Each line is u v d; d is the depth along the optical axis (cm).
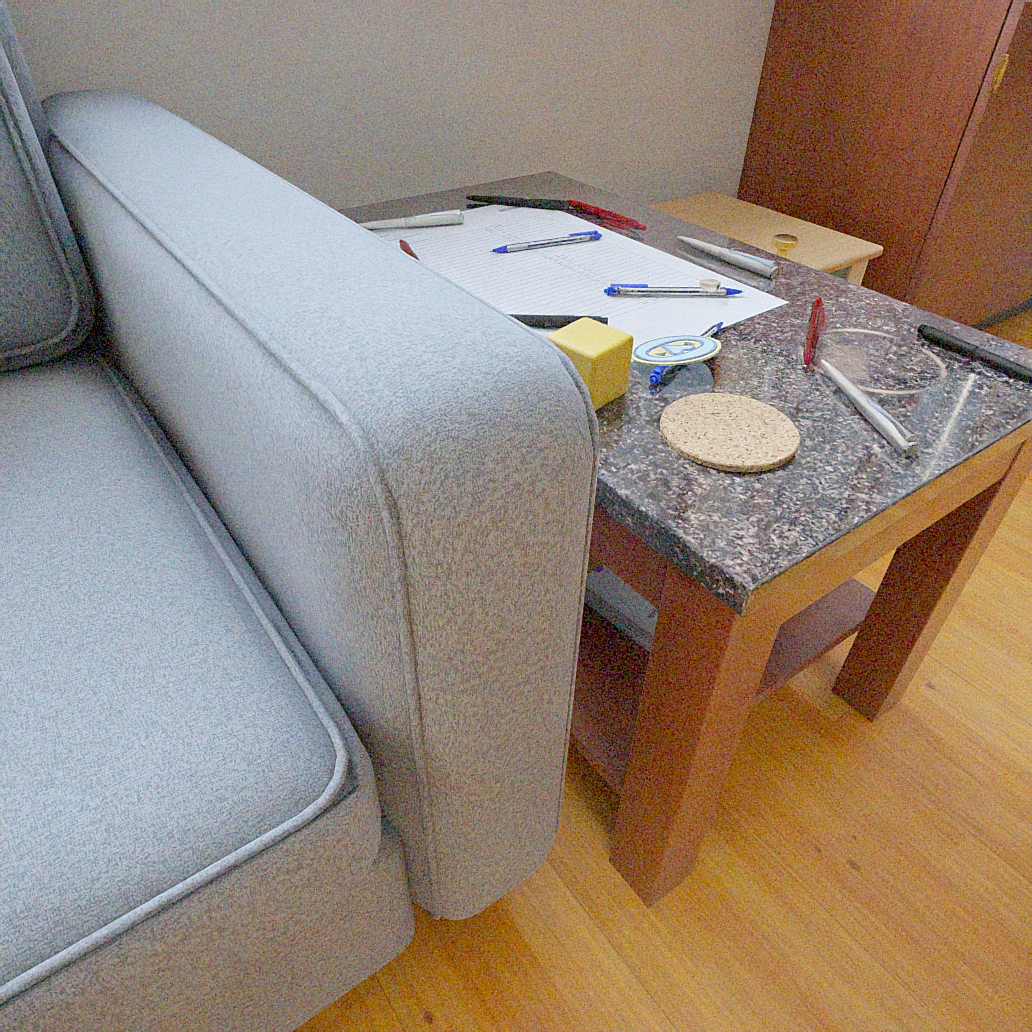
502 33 106.6
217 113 90.9
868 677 86.6
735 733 58.0
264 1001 46.2
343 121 100.1
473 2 101.9
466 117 110.1
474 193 99.9
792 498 48.7
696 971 67.7
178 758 35.7
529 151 119.5
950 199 121.4
